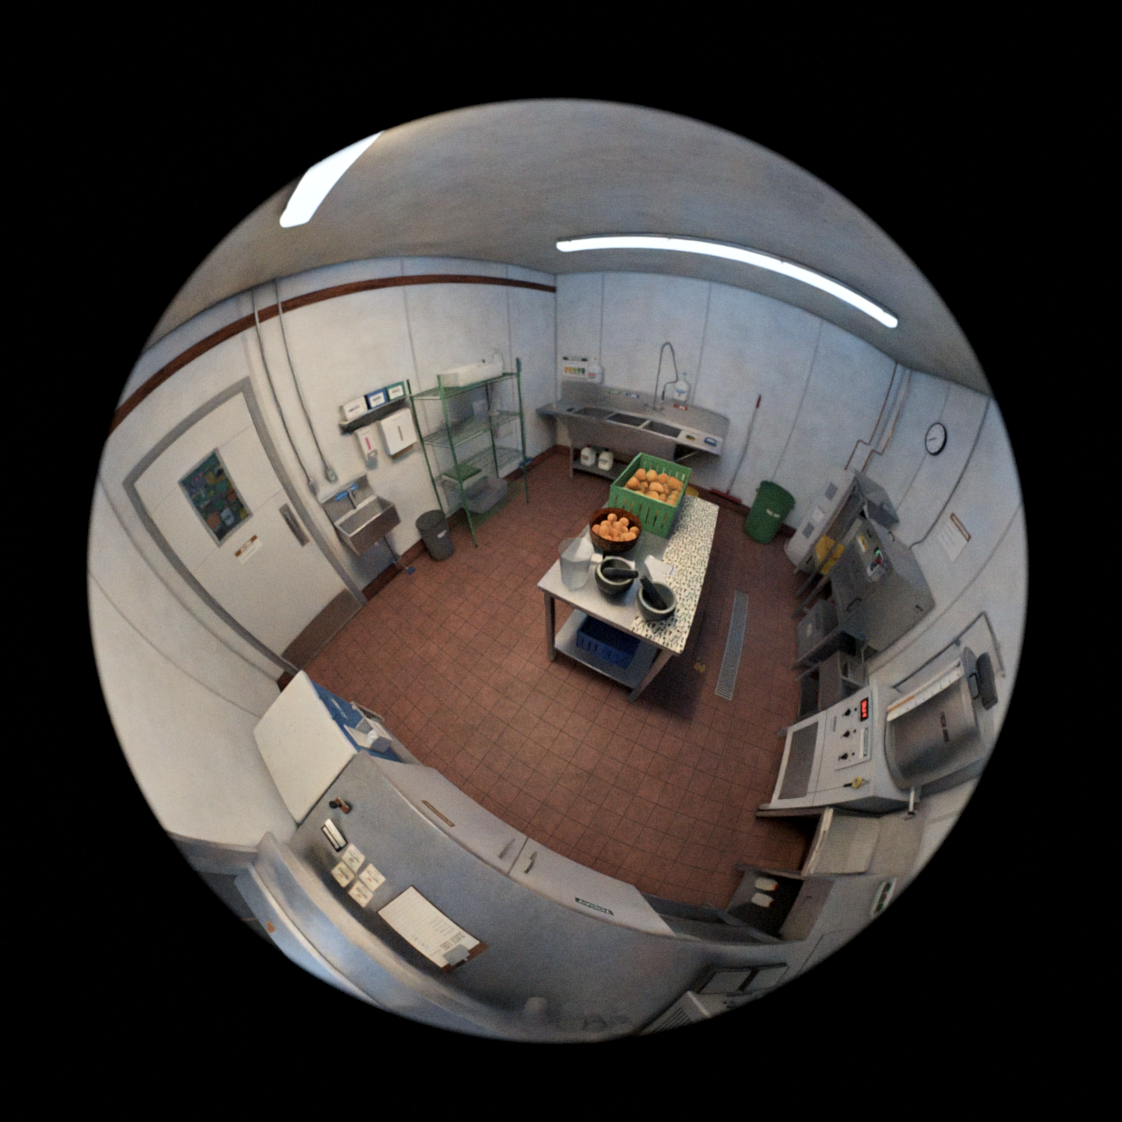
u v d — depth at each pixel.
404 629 2.036
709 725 1.519
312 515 1.471
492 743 1.496
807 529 2.287
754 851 0.850
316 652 1.796
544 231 0.936
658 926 0.365
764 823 0.970
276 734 0.666
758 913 0.430
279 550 1.303
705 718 1.556
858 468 1.765
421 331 1.500
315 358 0.968
